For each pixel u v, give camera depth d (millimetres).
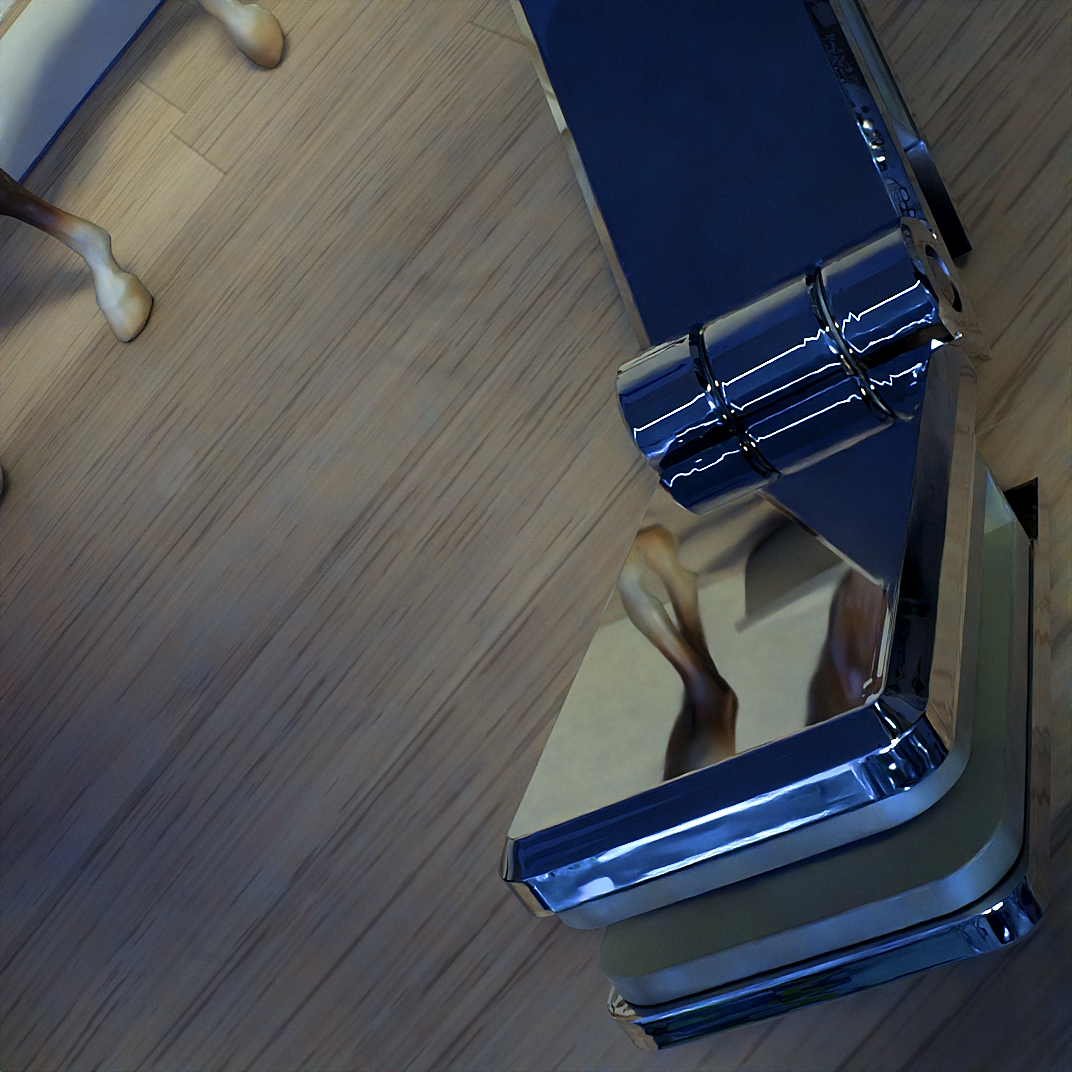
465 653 231
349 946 217
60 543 322
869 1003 166
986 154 214
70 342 365
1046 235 200
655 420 191
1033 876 124
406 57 329
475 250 279
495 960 200
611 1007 141
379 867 221
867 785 119
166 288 347
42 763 287
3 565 333
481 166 291
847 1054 164
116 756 274
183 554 290
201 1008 230
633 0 207
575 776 137
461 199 289
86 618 301
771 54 197
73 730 286
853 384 178
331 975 217
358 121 329
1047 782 137
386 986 210
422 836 219
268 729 251
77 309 371
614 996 143
